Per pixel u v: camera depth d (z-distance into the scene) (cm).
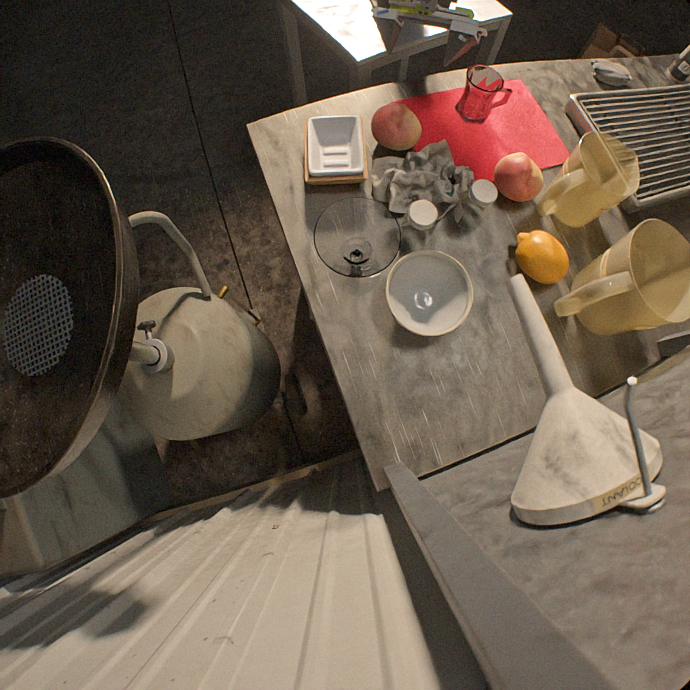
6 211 43.8
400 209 65.1
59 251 45.8
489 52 85.4
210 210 163.7
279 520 81.1
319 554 52.7
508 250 65.8
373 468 61.2
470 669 19.5
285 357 154.4
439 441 61.6
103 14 188.7
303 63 174.8
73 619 43.8
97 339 42.3
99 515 90.8
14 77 183.7
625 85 71.9
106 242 42.5
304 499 90.7
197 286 159.0
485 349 63.5
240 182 165.3
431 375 63.0
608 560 16.6
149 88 175.3
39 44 187.5
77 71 180.8
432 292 63.8
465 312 58.5
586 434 24.4
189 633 36.0
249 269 159.6
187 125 170.6
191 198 164.7
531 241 59.4
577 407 26.0
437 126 69.1
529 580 18.8
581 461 23.6
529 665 10.6
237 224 162.4
